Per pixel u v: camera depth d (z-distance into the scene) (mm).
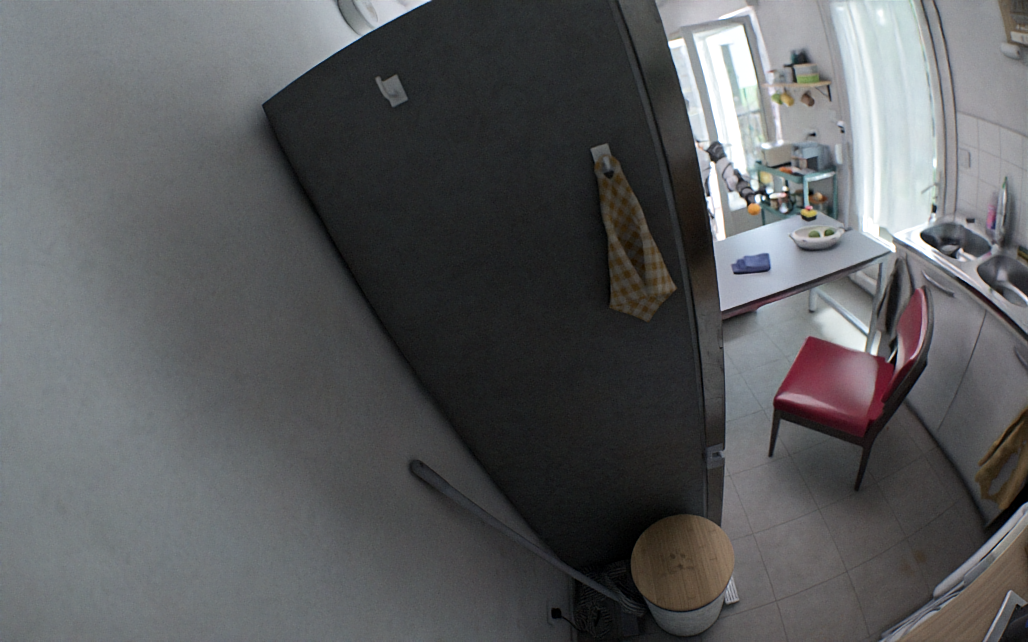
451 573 653
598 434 854
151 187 306
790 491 1319
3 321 110
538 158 540
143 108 288
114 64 227
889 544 859
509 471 948
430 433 787
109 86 228
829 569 948
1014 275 639
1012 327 514
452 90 490
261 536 330
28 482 98
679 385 764
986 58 420
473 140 529
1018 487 357
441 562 640
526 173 553
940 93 832
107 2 175
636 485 972
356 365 623
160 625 159
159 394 276
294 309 515
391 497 586
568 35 442
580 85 479
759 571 1103
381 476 583
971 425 755
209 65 400
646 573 858
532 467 934
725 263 1744
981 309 694
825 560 988
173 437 277
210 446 317
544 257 625
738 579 1119
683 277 644
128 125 267
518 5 422
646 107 499
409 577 538
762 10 1944
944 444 967
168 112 329
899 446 1155
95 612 100
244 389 388
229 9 434
